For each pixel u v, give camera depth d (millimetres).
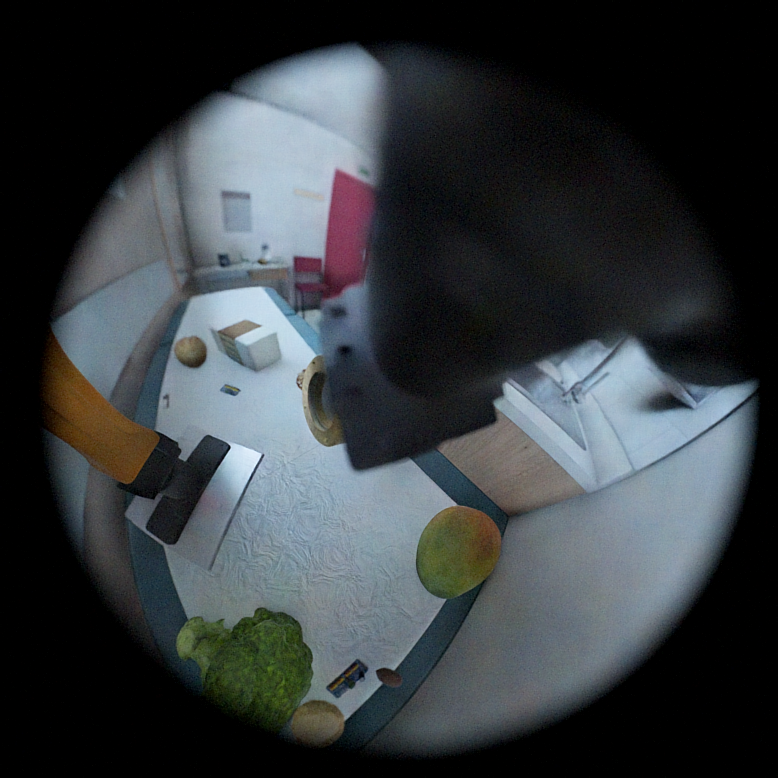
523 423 273
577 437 277
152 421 190
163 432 193
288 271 1461
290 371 433
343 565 190
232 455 231
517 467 316
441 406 69
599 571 98
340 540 215
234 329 345
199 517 145
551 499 273
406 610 160
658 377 130
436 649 120
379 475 314
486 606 189
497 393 76
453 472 364
